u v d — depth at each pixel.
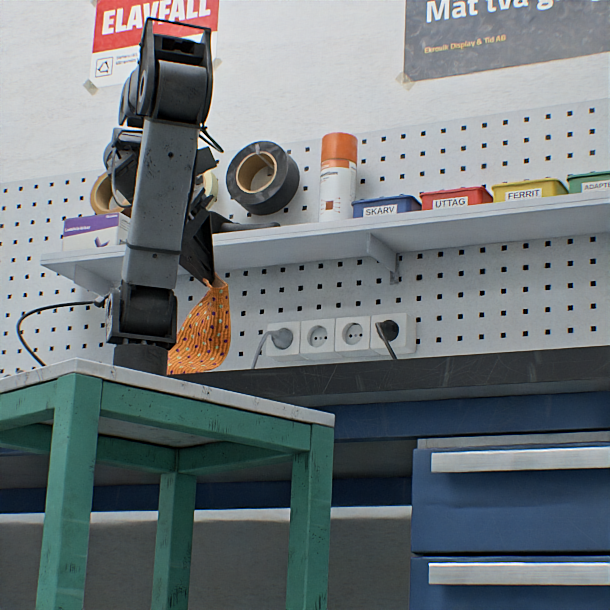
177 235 1.722
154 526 2.669
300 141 2.709
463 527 1.731
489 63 2.616
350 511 2.507
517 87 2.581
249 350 2.638
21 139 3.056
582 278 2.397
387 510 2.478
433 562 1.736
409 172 2.591
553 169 2.471
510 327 2.430
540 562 1.679
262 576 2.547
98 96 2.995
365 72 2.728
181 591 1.834
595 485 1.675
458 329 2.470
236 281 2.689
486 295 2.464
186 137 1.693
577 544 1.666
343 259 2.603
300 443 1.659
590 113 2.468
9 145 3.066
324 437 1.682
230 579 2.573
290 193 2.648
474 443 1.774
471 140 2.553
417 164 2.588
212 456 1.811
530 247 2.452
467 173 2.540
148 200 1.708
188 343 2.008
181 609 1.829
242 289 2.679
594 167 2.439
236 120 2.828
